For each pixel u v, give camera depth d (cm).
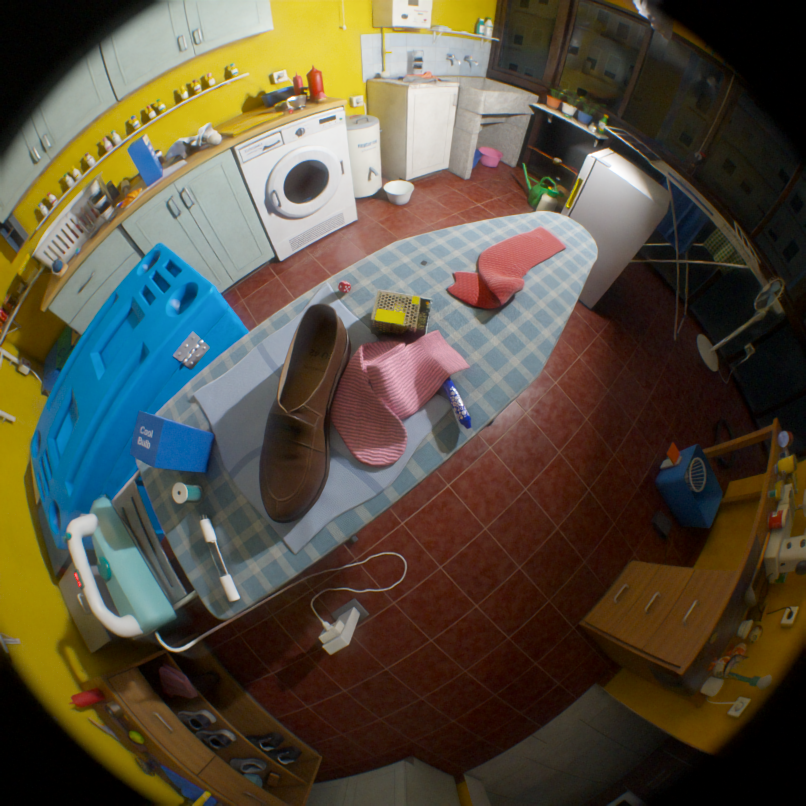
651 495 118.4
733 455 119.4
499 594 106.6
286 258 164.0
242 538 34.8
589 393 136.8
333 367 37.2
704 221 84.5
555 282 49.5
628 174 82.1
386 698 88.4
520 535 115.1
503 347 44.5
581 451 127.0
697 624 39.7
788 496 35.6
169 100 55.6
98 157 49.2
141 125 56.2
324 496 36.9
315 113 91.9
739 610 30.5
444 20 76.3
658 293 165.9
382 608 105.0
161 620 25.5
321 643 98.1
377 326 43.9
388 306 45.2
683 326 157.0
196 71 49.6
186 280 66.6
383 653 97.5
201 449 35.7
